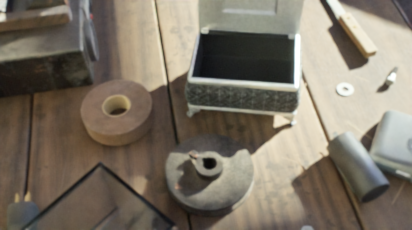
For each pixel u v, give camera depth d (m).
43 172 0.576
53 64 0.604
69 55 0.597
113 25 0.734
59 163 0.583
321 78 0.653
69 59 0.602
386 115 0.584
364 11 0.735
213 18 0.614
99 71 0.675
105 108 0.611
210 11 0.607
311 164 0.570
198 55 0.608
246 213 0.534
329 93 0.637
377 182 0.512
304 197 0.544
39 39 0.605
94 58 0.645
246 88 0.567
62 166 0.580
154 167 0.575
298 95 0.565
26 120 0.625
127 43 0.708
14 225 0.501
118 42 0.710
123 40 0.712
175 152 0.565
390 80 0.635
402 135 0.562
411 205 0.534
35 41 0.603
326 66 0.667
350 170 0.531
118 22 0.737
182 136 0.601
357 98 0.630
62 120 0.623
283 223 0.525
